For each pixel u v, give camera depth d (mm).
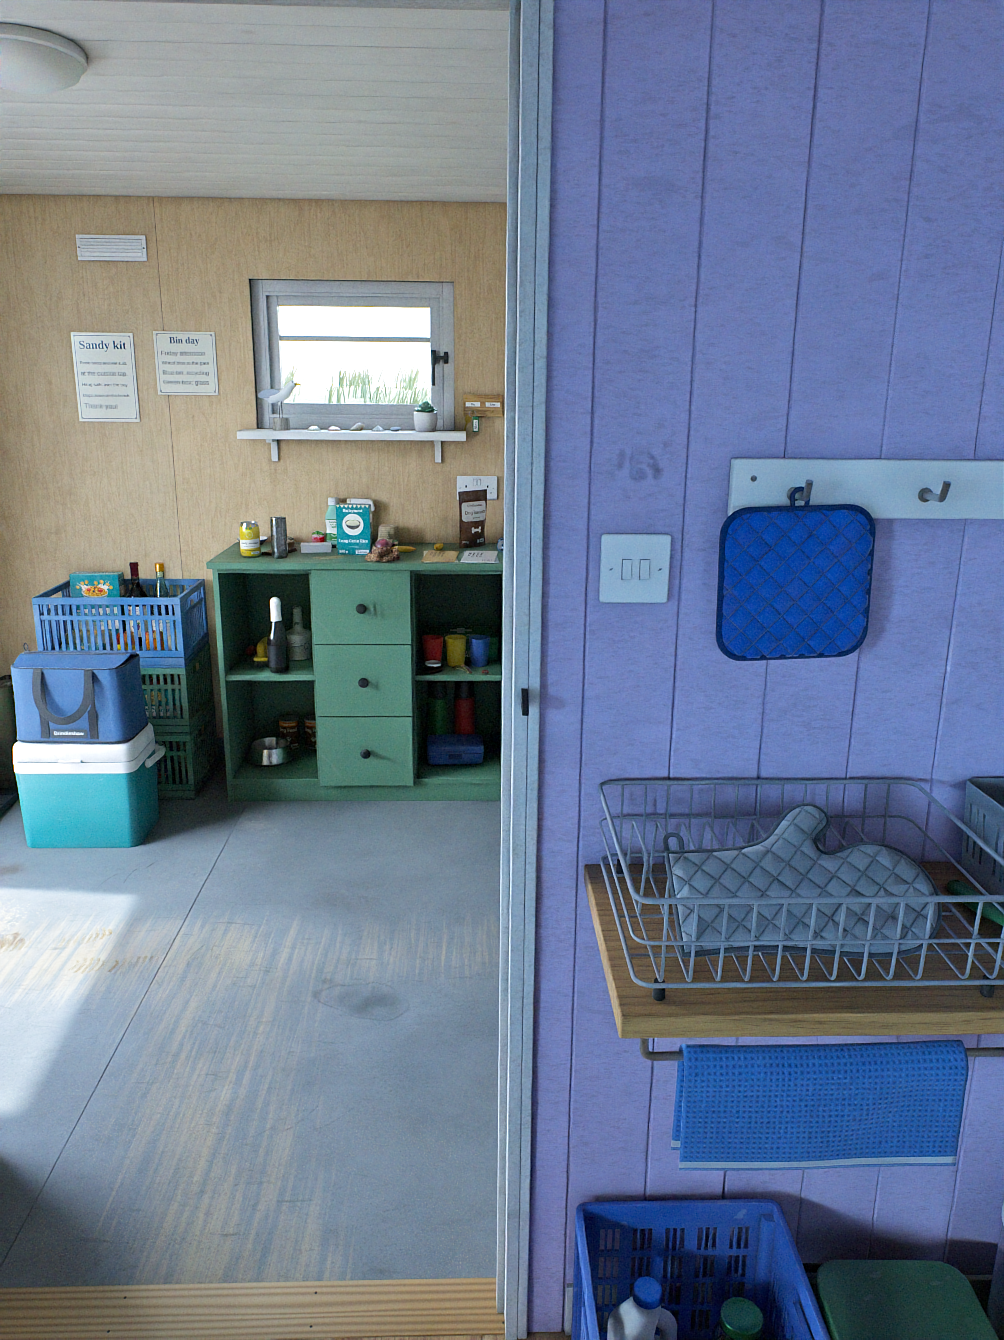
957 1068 1071
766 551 1209
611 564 1251
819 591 1229
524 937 1385
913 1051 1076
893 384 1213
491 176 3130
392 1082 2149
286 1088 2127
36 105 2534
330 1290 1653
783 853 1152
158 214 3417
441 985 2496
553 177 1138
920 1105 1085
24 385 3550
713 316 1185
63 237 3426
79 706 3061
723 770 1341
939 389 1217
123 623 3672
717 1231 1502
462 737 3752
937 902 1133
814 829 1173
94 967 2556
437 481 3689
